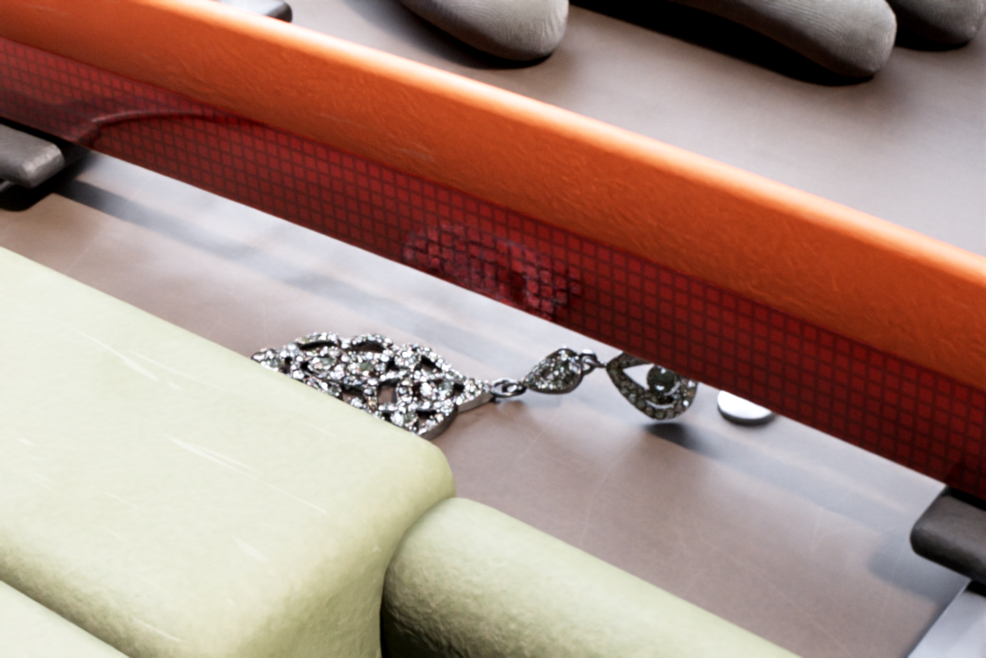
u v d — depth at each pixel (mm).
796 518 343
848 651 319
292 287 411
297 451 239
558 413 372
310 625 227
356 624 234
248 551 227
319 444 239
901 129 428
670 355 350
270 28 376
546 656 220
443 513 234
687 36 467
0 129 446
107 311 264
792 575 334
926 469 323
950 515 319
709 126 437
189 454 241
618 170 335
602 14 479
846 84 444
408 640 234
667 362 352
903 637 320
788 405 337
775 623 326
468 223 367
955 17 441
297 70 375
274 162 394
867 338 318
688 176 326
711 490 352
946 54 450
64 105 429
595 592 221
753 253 325
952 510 320
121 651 224
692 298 339
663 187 331
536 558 226
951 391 311
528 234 358
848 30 432
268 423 243
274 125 388
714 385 347
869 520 341
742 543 341
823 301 320
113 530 233
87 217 440
